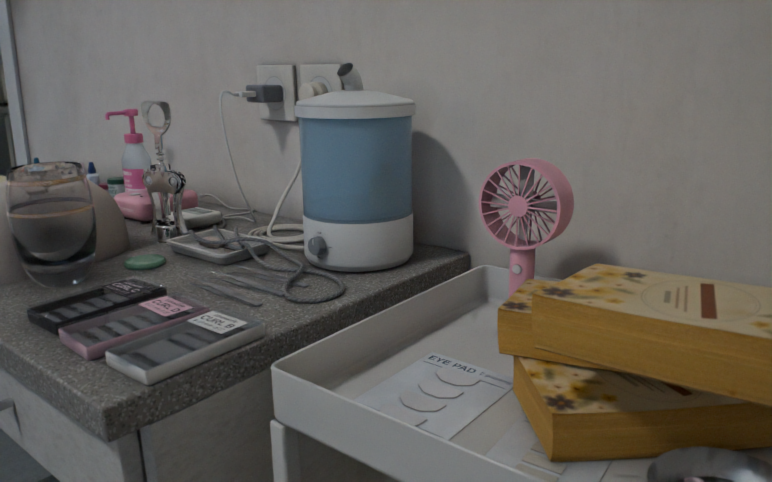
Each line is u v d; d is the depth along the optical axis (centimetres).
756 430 45.7
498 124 76.1
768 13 56.4
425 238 86.8
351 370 59.5
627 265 69.8
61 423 55.4
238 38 102.5
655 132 65.1
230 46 104.2
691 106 62.4
